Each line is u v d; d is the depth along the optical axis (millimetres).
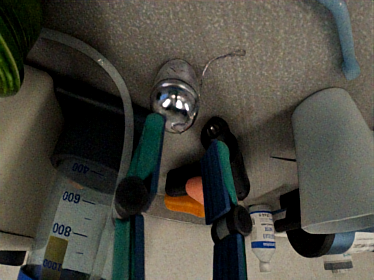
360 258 699
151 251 441
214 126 189
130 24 133
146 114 199
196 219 504
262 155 273
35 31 107
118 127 194
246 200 472
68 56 160
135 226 62
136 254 56
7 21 77
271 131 222
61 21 131
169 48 147
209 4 117
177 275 437
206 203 107
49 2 118
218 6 117
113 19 130
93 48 152
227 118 212
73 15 127
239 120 212
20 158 133
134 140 210
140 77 175
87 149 166
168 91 129
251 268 511
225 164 105
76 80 185
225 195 92
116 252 60
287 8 111
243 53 143
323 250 287
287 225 335
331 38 120
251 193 422
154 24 132
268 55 142
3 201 114
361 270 668
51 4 119
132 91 192
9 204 123
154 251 444
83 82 186
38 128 155
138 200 66
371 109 167
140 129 209
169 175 342
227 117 210
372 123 184
